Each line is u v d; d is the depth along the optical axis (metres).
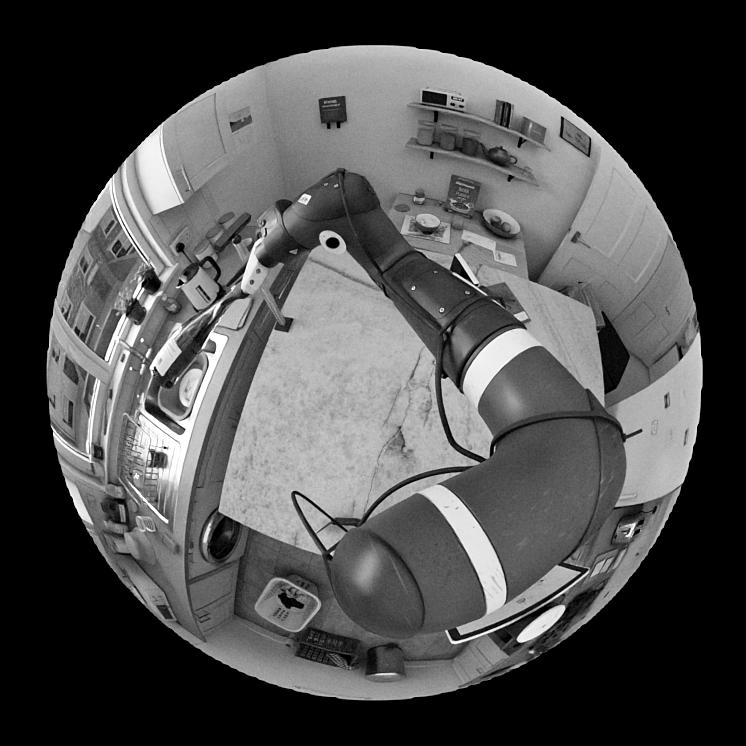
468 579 0.080
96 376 0.625
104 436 0.662
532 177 0.976
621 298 1.292
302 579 1.317
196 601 0.631
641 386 1.774
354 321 0.976
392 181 1.490
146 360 0.890
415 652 1.022
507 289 1.016
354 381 0.895
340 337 0.954
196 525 0.861
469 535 0.095
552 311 0.999
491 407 0.194
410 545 0.099
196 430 0.848
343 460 0.805
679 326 0.838
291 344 0.948
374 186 1.568
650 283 0.902
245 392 1.165
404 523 0.113
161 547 0.632
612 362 1.299
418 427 0.838
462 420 0.843
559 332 0.960
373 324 0.970
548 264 1.525
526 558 0.082
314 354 0.932
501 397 0.184
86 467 0.437
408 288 0.301
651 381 1.752
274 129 1.082
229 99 0.411
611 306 1.449
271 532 0.713
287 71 0.376
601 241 1.029
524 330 0.207
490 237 1.399
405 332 0.957
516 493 0.107
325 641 0.991
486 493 0.114
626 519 0.552
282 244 0.341
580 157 0.593
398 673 0.585
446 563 0.087
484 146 0.917
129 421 0.776
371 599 0.081
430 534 0.101
